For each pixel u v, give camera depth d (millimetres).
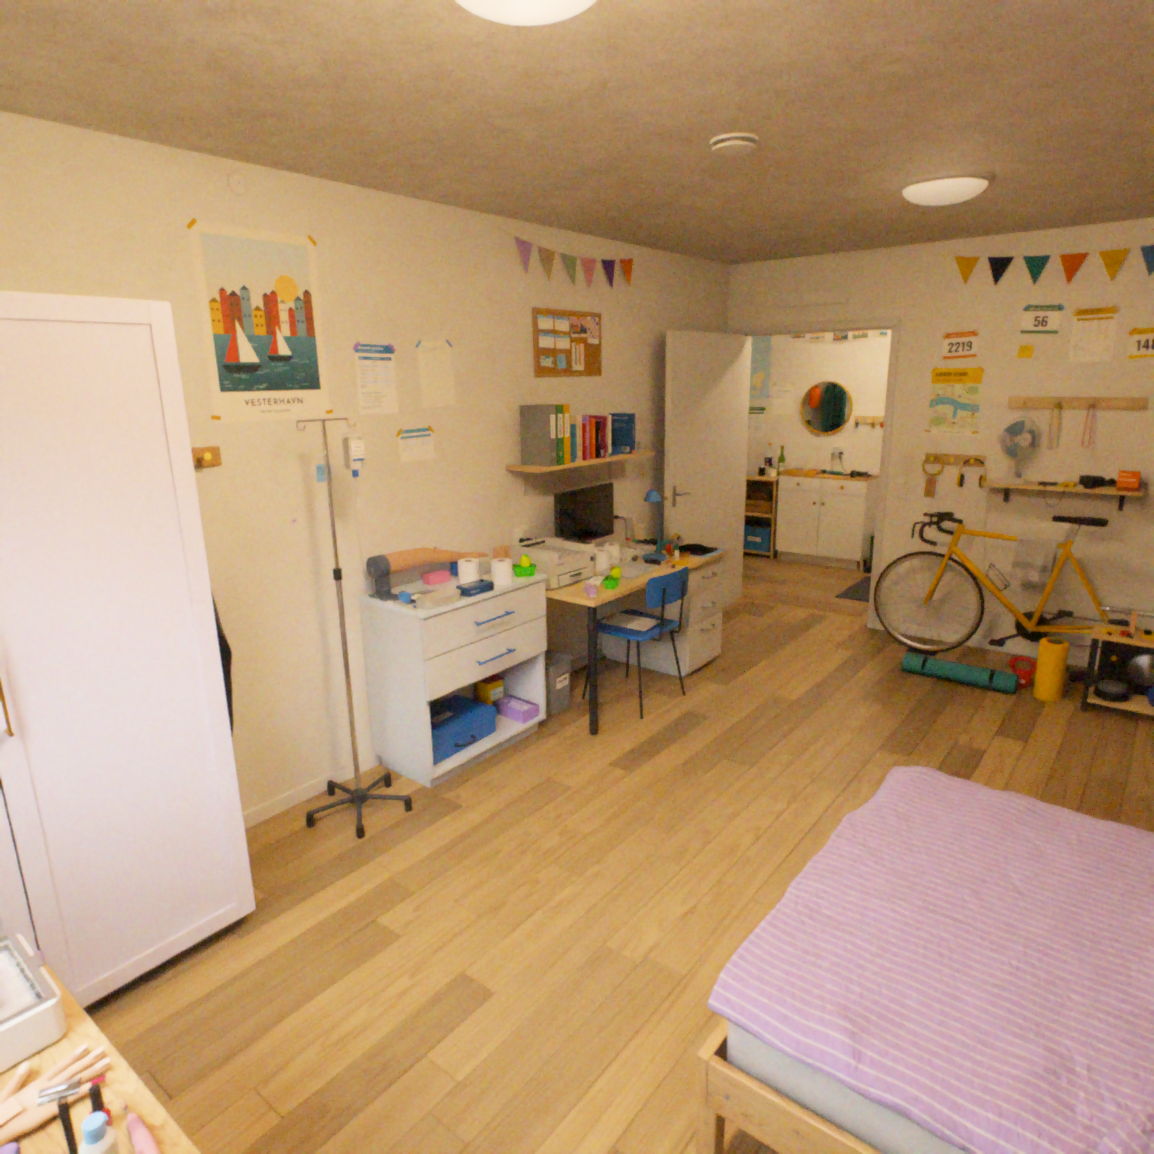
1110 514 4532
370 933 2577
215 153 2692
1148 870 2070
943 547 5147
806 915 1922
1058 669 4226
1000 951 1788
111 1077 1201
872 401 7060
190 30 1749
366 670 3561
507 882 2825
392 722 3517
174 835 2351
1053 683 4249
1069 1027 1580
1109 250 4273
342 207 3141
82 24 1711
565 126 2465
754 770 3592
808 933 1860
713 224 4124
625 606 4842
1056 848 2169
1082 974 1718
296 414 3111
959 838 2217
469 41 1831
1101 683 4133
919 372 5016
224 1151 1855
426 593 3500
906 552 5303
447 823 3206
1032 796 3334
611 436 4683
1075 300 4425
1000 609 5008
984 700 4309
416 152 2721
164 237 2632
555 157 2812
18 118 2274
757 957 1783
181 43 1815
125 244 2542
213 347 2814
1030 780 3464
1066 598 4762
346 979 2381
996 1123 1379
